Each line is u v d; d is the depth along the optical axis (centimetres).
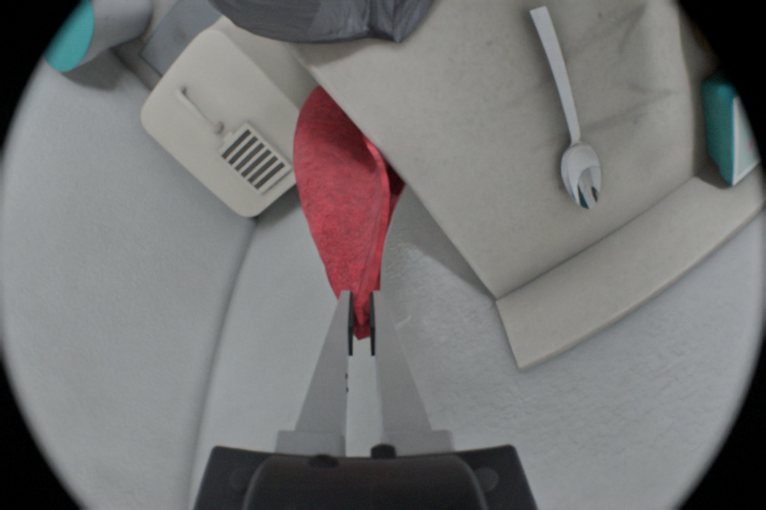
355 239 23.6
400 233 59.2
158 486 45.0
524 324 32.9
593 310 28.6
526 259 33.5
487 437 29.3
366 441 37.4
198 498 5.4
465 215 29.6
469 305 41.1
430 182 27.3
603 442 21.7
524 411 28.7
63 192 54.2
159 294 70.6
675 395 19.4
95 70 71.9
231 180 79.1
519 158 26.1
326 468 5.2
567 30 18.8
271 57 68.8
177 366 65.6
